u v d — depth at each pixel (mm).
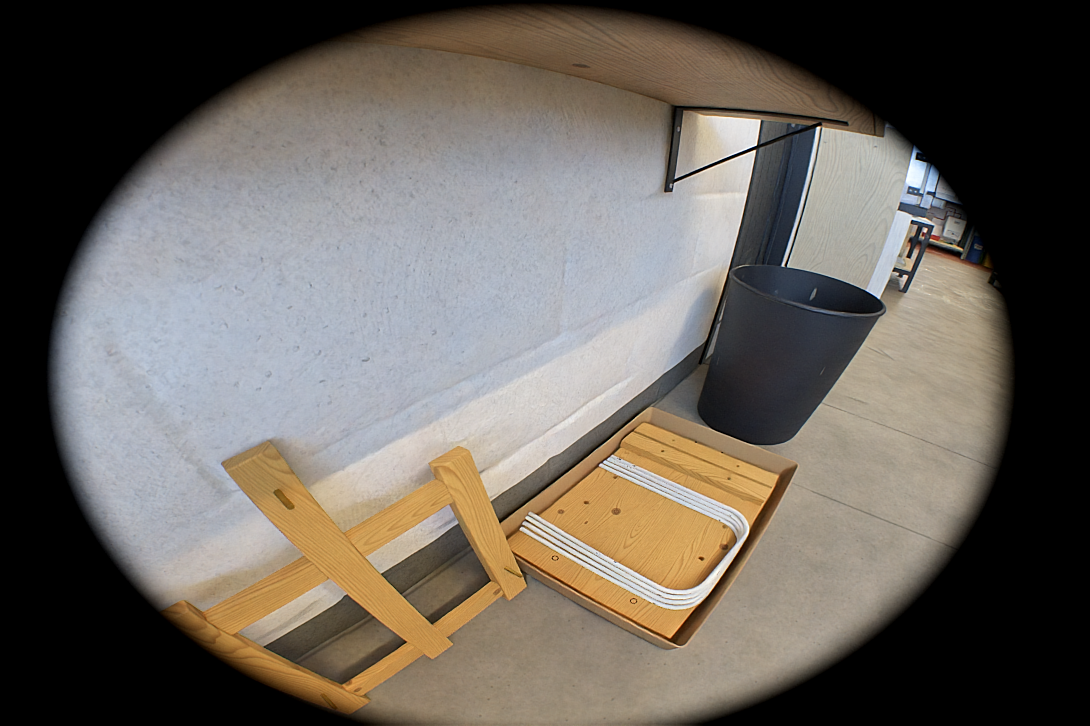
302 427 299
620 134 396
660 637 443
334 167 220
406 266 302
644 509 689
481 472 546
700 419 950
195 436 235
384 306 306
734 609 519
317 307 265
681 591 514
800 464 803
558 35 176
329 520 307
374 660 445
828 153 1232
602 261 501
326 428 318
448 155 271
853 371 1163
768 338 695
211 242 192
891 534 611
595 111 350
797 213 1392
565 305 496
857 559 574
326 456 333
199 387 225
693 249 715
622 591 544
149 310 183
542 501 698
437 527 527
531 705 396
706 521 659
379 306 302
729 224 805
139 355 189
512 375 480
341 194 235
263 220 208
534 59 237
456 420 444
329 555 313
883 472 763
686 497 698
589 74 285
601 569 572
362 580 344
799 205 1365
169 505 231
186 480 237
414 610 405
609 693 411
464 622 483
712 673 426
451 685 420
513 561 521
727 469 750
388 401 355
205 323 212
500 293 396
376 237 274
